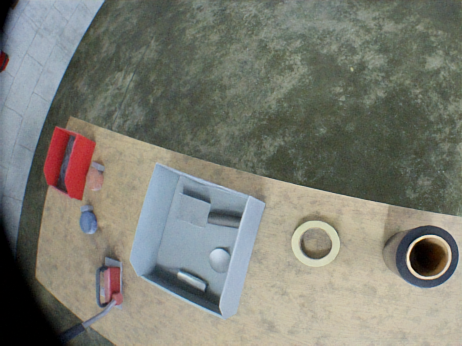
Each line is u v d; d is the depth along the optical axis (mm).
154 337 618
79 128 831
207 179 783
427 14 2029
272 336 647
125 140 818
